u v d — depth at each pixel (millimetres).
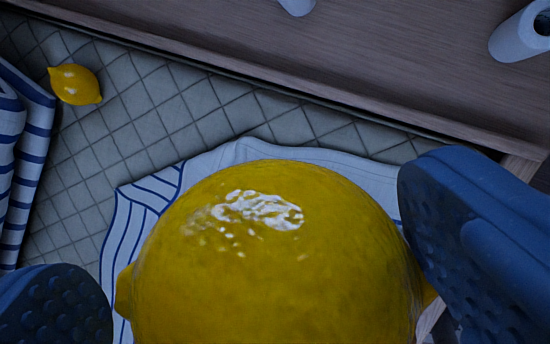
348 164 386
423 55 353
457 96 350
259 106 417
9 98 426
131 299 58
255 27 406
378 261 52
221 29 421
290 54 399
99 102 485
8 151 456
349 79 382
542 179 934
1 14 530
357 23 368
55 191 567
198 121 450
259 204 55
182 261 53
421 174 52
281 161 68
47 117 488
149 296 53
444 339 823
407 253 61
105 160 516
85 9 482
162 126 470
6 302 51
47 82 524
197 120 450
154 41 418
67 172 546
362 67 375
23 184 521
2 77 484
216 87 431
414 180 56
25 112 452
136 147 492
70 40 493
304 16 384
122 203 513
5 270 589
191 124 454
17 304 52
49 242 599
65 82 434
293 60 399
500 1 322
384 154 379
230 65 391
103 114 501
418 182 54
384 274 51
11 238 562
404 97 367
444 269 54
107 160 514
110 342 71
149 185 477
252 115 420
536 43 261
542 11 263
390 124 380
